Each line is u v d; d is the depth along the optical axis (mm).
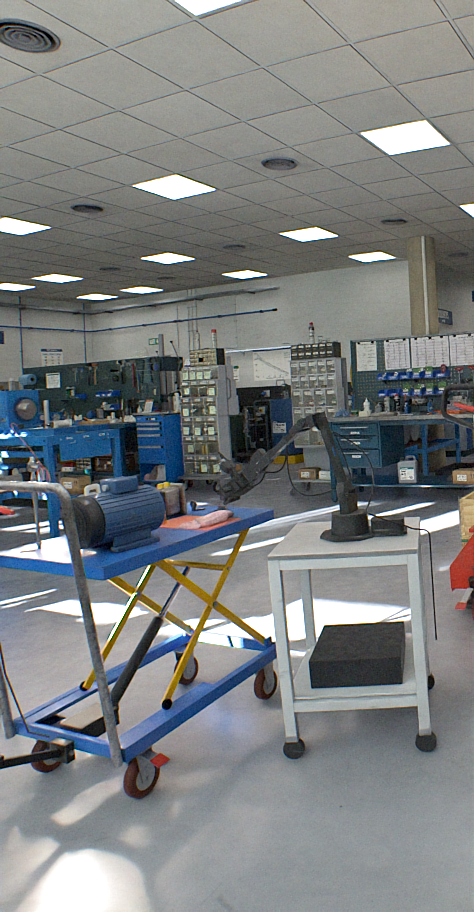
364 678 2028
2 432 5290
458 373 6874
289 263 9760
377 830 1597
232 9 2990
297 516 5939
